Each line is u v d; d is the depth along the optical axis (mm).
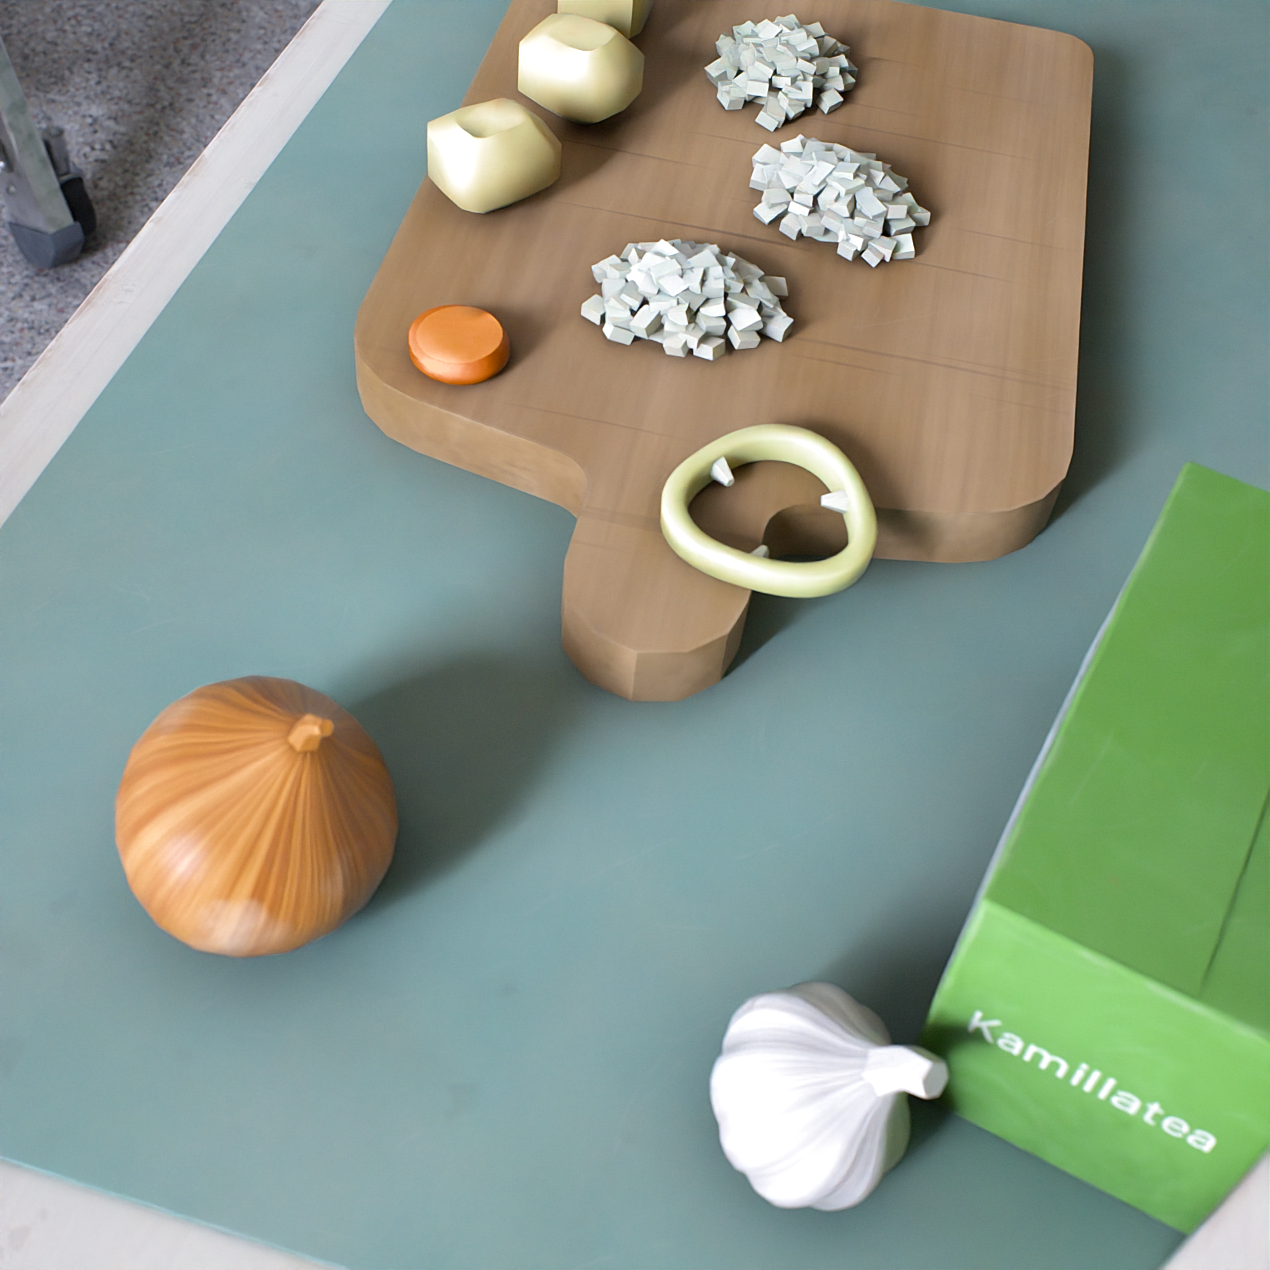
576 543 390
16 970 330
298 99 530
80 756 363
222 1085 318
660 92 513
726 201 480
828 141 503
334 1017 329
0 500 411
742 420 422
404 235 458
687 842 361
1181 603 321
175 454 423
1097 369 474
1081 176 502
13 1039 321
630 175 484
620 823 363
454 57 548
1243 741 301
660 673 377
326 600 396
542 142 458
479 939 342
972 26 553
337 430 433
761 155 488
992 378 440
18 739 364
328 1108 317
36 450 423
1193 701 306
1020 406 434
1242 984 269
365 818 323
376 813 326
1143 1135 298
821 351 441
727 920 350
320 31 555
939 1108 327
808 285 459
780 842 363
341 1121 315
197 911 311
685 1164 316
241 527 409
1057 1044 292
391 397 422
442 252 455
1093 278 501
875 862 362
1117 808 289
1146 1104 291
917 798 374
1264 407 469
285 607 394
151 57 2062
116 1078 317
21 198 1727
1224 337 488
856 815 370
